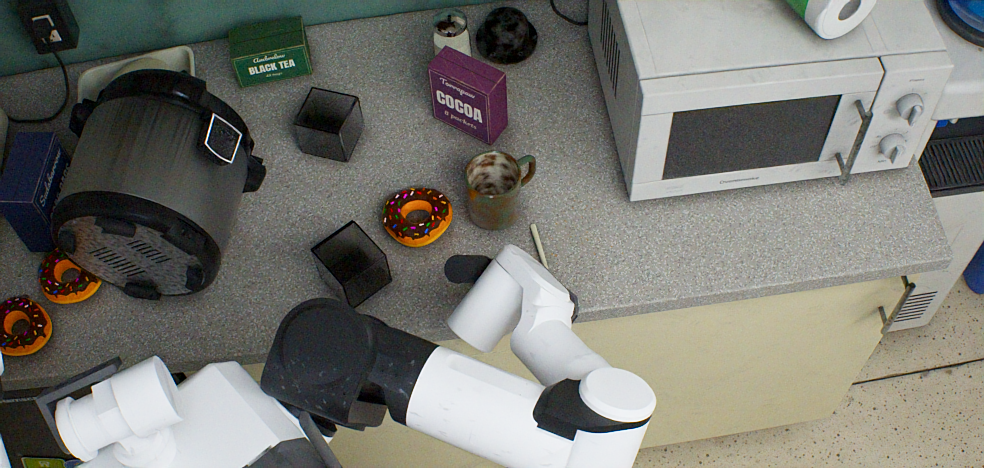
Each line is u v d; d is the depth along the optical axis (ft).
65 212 4.464
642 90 4.525
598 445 3.374
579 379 3.624
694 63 4.583
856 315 5.782
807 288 5.090
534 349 3.807
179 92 4.732
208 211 4.649
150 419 3.053
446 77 5.201
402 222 5.095
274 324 4.992
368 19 5.973
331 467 3.329
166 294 5.030
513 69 5.740
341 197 5.350
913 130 4.977
